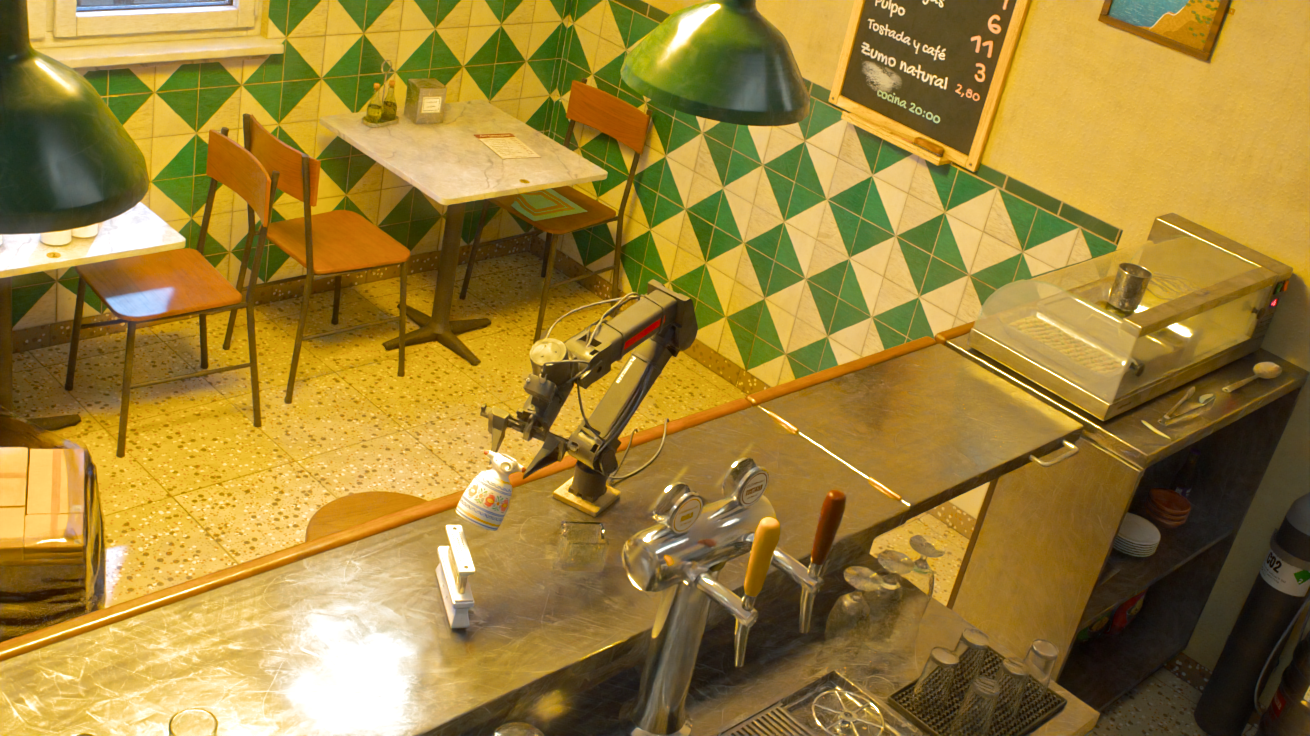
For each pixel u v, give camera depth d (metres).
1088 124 4.322
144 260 4.481
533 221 5.335
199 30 4.695
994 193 4.586
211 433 4.556
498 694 2.247
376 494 3.172
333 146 5.230
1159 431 3.496
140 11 4.524
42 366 4.687
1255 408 3.803
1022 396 3.515
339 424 4.747
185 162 4.839
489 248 6.018
